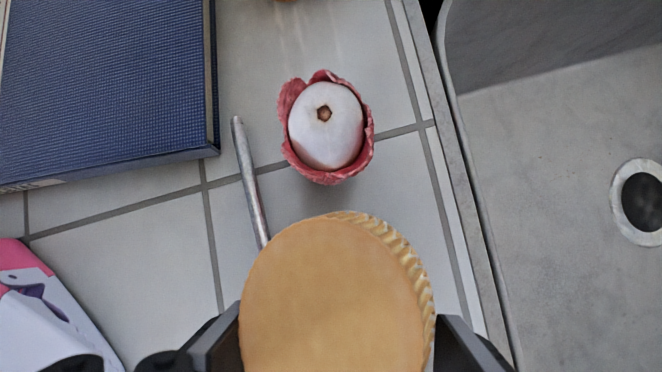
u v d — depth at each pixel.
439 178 0.139
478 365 0.069
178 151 0.140
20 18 0.156
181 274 0.145
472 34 0.217
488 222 0.134
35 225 0.157
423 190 0.139
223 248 0.145
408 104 0.145
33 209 0.158
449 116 0.142
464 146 0.140
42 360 0.119
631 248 0.286
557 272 0.291
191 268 0.145
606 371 0.273
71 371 0.058
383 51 0.150
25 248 0.149
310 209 0.143
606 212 0.294
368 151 0.111
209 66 0.154
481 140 0.317
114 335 0.144
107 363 0.130
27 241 0.156
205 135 0.135
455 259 0.134
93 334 0.136
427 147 0.142
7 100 0.149
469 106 0.323
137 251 0.149
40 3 0.156
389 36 0.151
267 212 0.145
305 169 0.112
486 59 0.260
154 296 0.145
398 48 0.150
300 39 0.156
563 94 0.314
